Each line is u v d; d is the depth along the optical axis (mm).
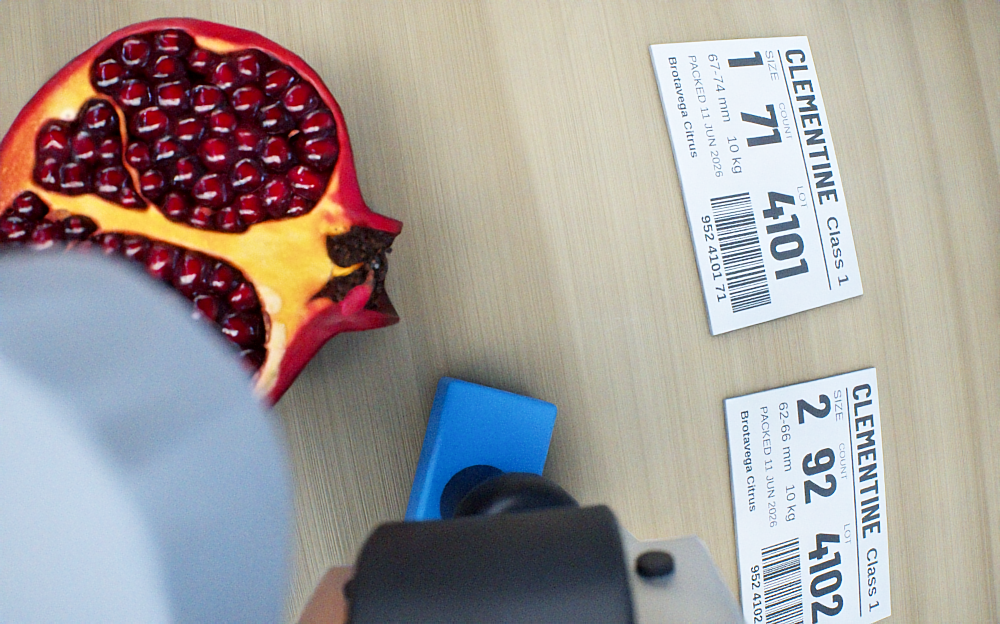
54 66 174
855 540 239
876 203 251
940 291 259
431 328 201
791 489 231
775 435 230
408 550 79
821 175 241
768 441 229
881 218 251
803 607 231
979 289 265
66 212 133
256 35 146
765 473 228
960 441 259
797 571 231
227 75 143
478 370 204
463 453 180
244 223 144
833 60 248
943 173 262
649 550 102
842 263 241
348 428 193
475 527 83
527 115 212
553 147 214
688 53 227
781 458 230
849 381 240
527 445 184
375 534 84
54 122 133
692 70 227
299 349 146
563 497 140
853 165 248
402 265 200
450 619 70
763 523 227
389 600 73
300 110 147
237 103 144
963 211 265
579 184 216
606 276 217
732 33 236
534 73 214
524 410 185
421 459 189
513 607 71
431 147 204
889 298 250
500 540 79
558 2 217
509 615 70
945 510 255
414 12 204
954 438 258
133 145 137
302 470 189
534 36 214
